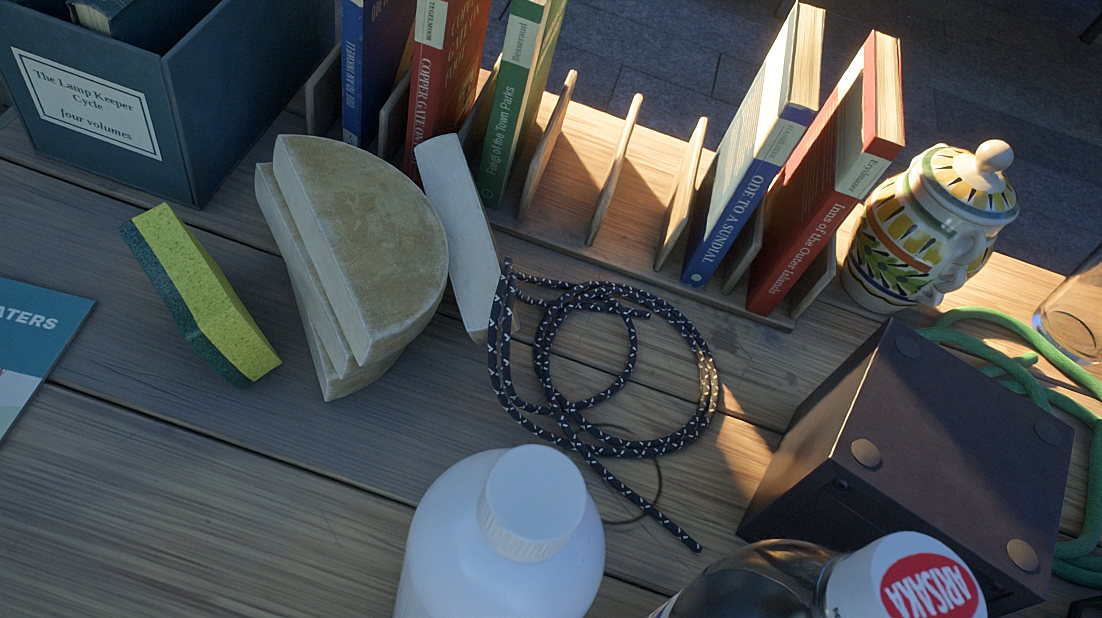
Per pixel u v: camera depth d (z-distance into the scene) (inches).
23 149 18.69
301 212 15.75
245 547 14.44
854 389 14.89
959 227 18.50
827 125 18.92
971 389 15.23
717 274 20.97
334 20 22.79
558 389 18.02
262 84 19.62
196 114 16.98
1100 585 17.82
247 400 16.16
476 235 16.69
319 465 15.68
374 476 15.80
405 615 10.09
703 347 19.51
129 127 16.97
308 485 15.39
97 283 17.01
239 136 19.36
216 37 16.69
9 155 18.52
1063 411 21.23
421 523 8.90
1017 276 24.26
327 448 15.93
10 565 13.44
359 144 20.03
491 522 7.86
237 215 18.94
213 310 14.12
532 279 19.17
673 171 23.12
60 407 15.23
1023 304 23.52
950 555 7.68
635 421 17.97
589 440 17.40
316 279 15.66
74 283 16.88
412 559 8.89
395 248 15.46
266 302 17.67
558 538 7.75
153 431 15.35
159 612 13.50
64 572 13.55
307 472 15.60
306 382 16.70
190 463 15.13
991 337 22.35
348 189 15.86
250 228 18.80
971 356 21.71
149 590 13.67
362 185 16.08
